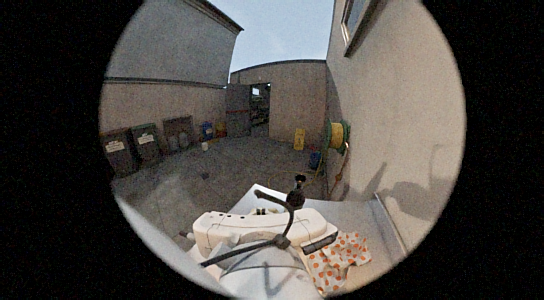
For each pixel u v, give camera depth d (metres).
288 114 3.004
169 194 0.432
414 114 0.098
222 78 3.320
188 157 1.435
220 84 3.300
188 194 0.628
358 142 0.511
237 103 3.127
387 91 0.228
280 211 0.244
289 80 2.812
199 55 1.941
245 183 1.239
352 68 0.598
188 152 1.622
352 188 0.403
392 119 0.206
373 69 0.306
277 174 1.571
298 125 2.949
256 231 0.054
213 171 1.316
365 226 0.104
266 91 6.928
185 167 1.100
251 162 1.884
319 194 1.053
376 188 0.203
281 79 2.893
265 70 3.026
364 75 0.420
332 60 1.385
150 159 0.577
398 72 0.141
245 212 0.219
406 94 0.125
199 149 1.936
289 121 3.029
